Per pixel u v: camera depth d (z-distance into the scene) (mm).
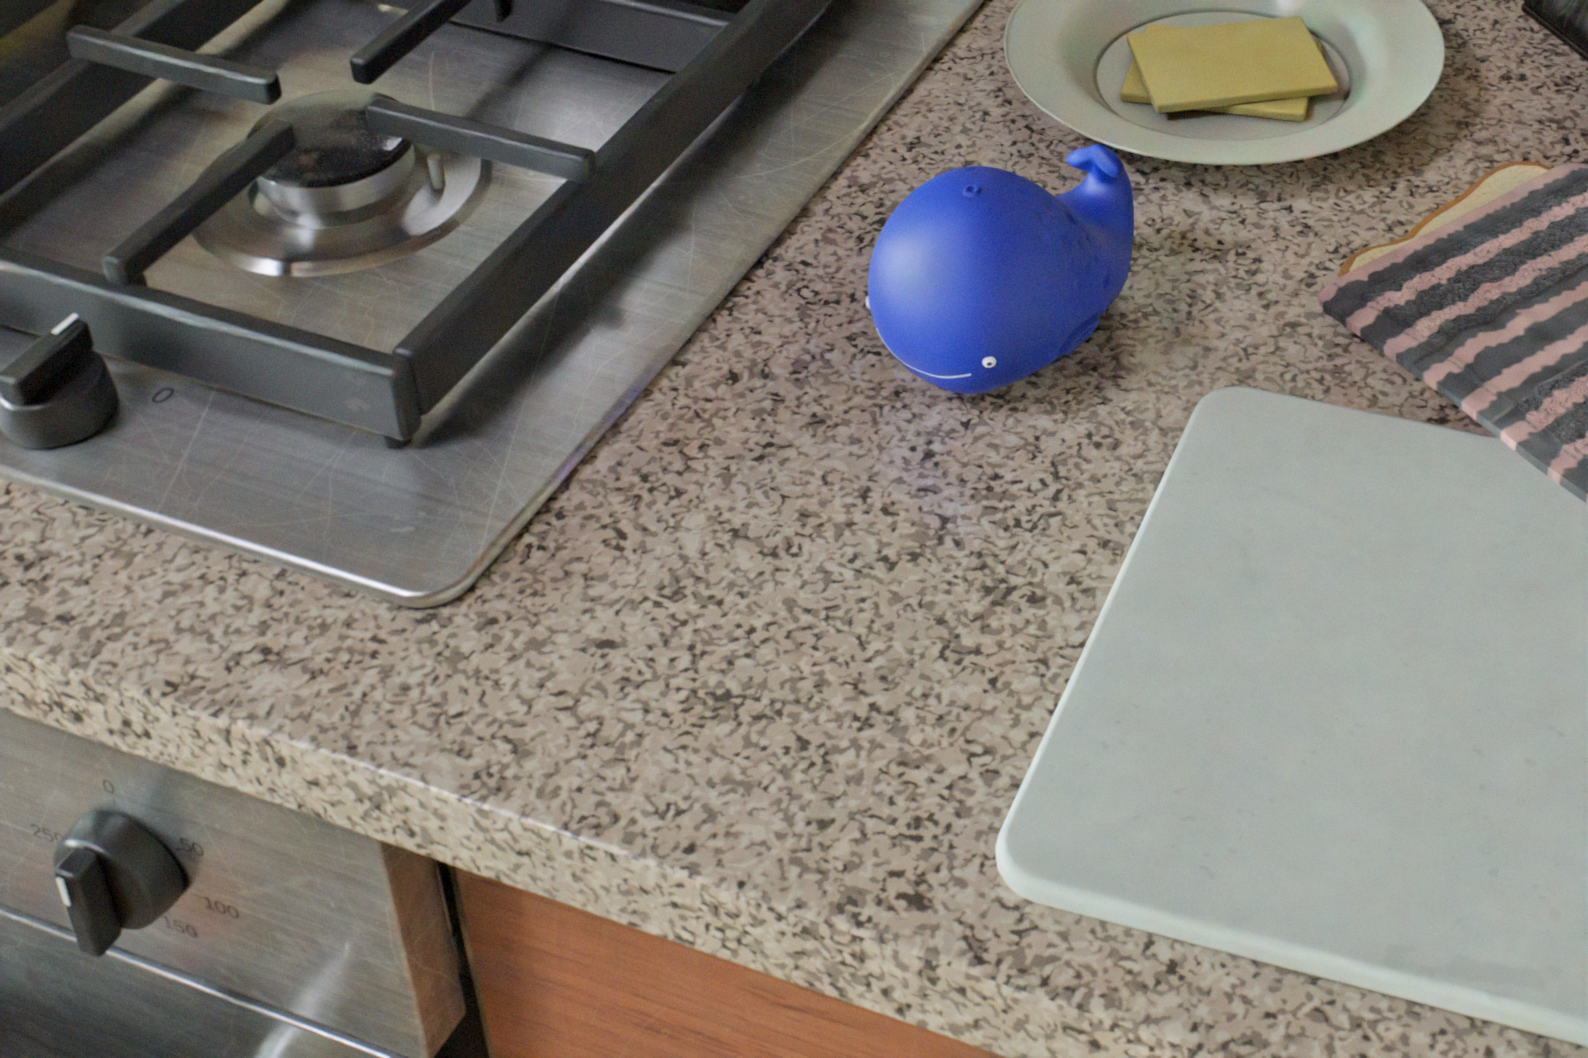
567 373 811
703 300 844
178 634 721
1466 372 799
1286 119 940
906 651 718
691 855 656
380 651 716
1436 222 873
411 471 771
